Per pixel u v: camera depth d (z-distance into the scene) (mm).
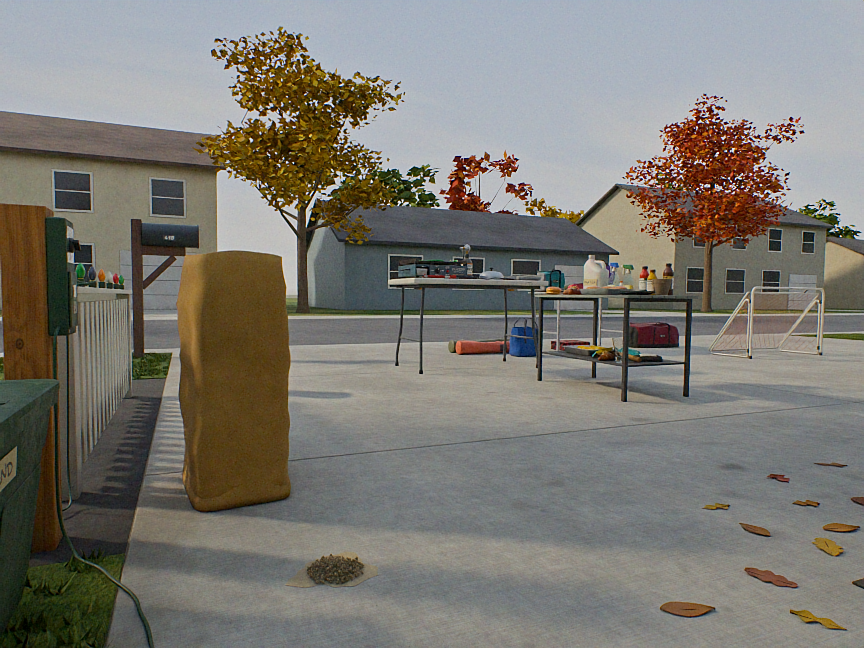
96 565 1239
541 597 1138
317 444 2289
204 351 1541
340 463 2033
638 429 2605
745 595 1153
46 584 1182
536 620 1057
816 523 1528
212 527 1464
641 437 2455
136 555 1304
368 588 1166
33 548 1336
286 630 1018
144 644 973
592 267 4109
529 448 2259
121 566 1263
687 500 1693
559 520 1532
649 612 1087
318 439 2369
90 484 1820
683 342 7827
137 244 5340
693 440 2412
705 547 1374
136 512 1564
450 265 4581
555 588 1174
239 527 1466
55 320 1321
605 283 4078
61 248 1317
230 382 1568
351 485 1798
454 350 6013
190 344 1633
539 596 1142
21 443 954
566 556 1319
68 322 1335
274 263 1612
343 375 4274
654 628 1035
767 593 1162
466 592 1154
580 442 2360
